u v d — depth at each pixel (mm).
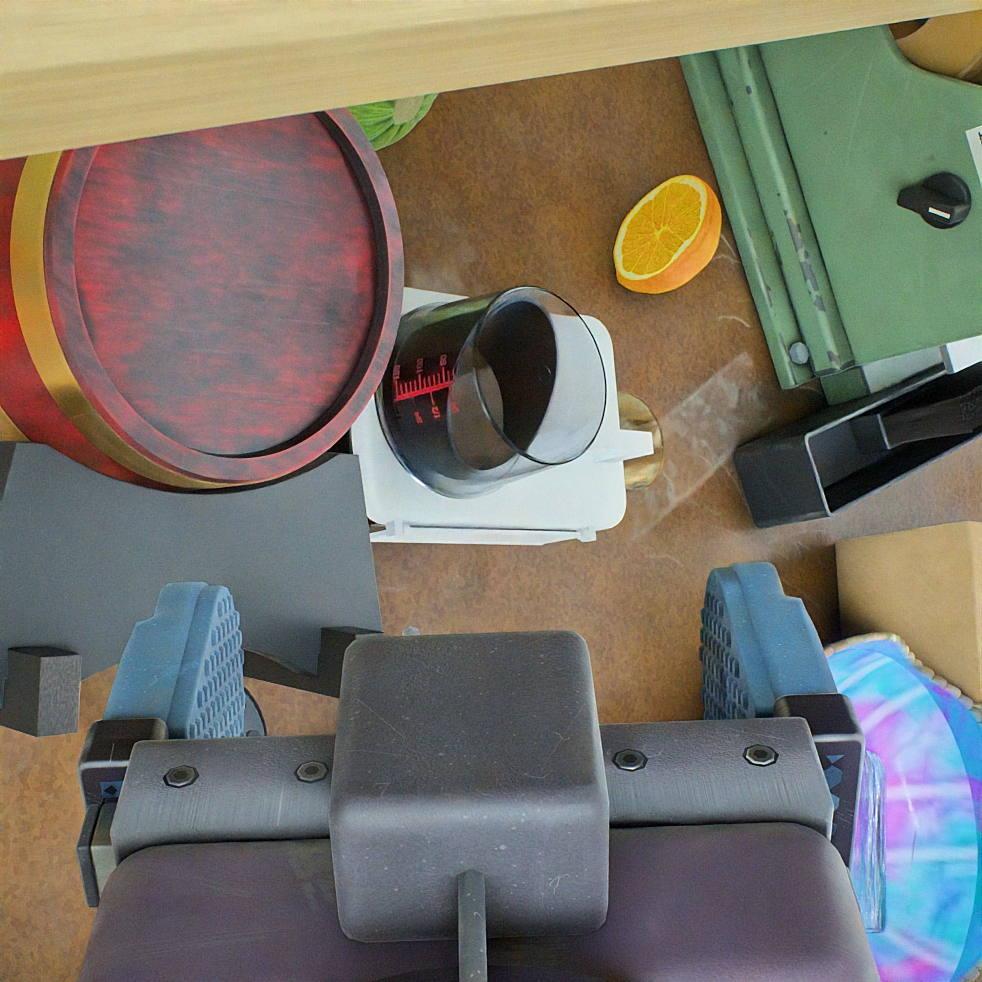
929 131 953
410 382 629
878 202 989
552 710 192
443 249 854
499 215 886
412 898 184
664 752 219
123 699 244
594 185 943
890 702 966
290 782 216
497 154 893
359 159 523
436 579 814
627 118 974
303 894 196
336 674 538
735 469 990
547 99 928
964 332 974
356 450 642
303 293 515
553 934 188
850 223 1006
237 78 85
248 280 499
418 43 91
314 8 79
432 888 184
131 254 468
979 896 955
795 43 997
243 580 519
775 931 188
